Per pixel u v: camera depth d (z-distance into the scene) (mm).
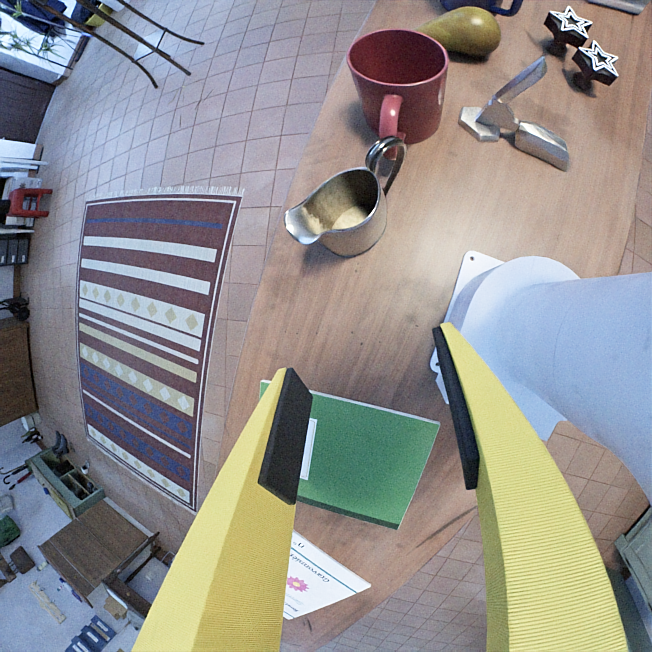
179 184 1186
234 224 1196
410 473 317
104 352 1848
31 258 1859
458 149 178
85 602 1828
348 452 334
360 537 390
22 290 2099
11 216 1302
